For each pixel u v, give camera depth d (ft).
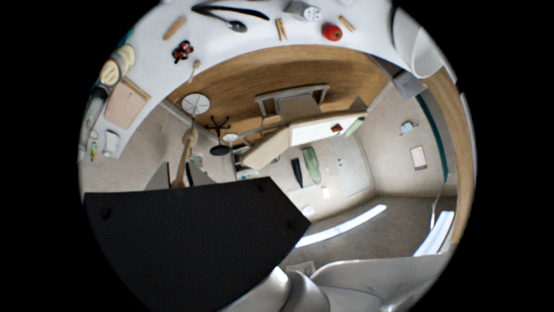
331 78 4.087
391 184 6.048
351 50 2.361
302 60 3.074
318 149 9.503
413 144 3.501
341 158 9.158
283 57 2.873
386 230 3.095
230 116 5.441
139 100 0.451
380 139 6.604
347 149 9.265
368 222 4.757
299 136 4.843
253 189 0.241
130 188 1.130
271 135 3.776
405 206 3.596
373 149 7.762
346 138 9.482
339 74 3.807
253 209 0.196
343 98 5.731
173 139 3.170
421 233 1.204
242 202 0.195
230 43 0.538
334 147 9.416
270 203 0.234
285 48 2.500
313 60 3.082
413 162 3.677
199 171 0.278
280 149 5.340
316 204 8.586
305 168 9.275
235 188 0.212
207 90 3.357
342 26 0.391
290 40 0.621
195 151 4.527
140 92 0.415
